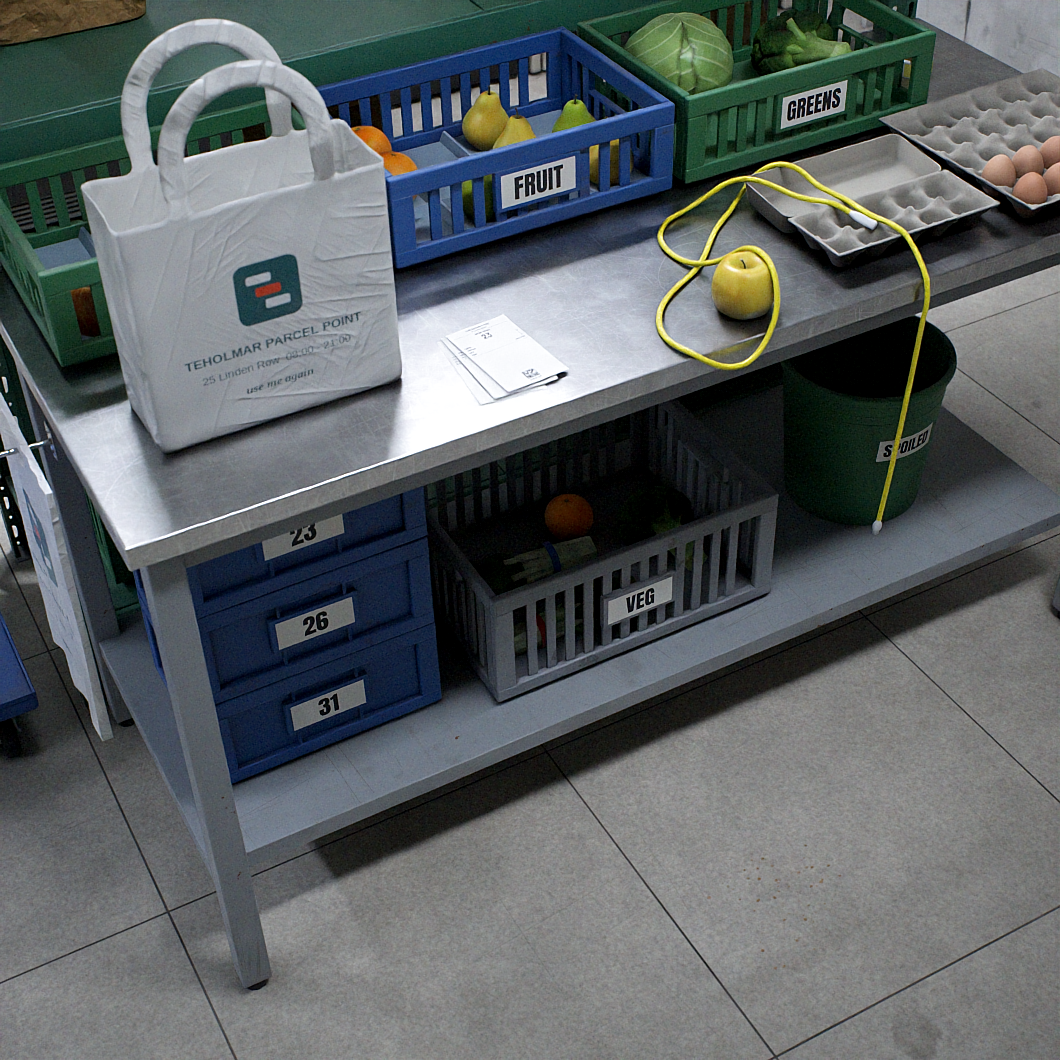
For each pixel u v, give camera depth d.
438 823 2.375
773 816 2.370
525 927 2.231
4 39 2.168
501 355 1.864
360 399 1.813
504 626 2.196
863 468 2.487
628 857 2.319
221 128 2.092
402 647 2.190
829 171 2.158
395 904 2.266
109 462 1.735
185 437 1.737
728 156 2.166
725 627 2.402
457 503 2.514
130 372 1.748
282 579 2.016
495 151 1.981
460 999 2.146
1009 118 2.260
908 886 2.268
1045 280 3.478
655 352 1.870
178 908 2.270
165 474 1.716
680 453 2.532
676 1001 2.135
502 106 2.280
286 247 1.668
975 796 2.389
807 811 2.375
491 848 2.338
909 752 2.458
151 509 1.672
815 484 2.547
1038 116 2.281
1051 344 3.290
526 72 2.268
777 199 2.120
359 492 1.730
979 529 2.559
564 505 2.501
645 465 2.656
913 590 2.736
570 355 1.869
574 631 2.282
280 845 2.125
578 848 2.334
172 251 1.607
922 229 2.006
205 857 2.098
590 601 2.263
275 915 2.257
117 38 2.188
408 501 2.046
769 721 2.514
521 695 2.305
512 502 2.571
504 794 2.415
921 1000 2.127
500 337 1.893
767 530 2.356
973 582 2.748
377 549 2.066
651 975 2.167
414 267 2.028
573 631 2.281
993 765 2.434
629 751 2.474
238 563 1.979
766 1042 2.085
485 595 2.176
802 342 1.972
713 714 2.529
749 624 2.406
